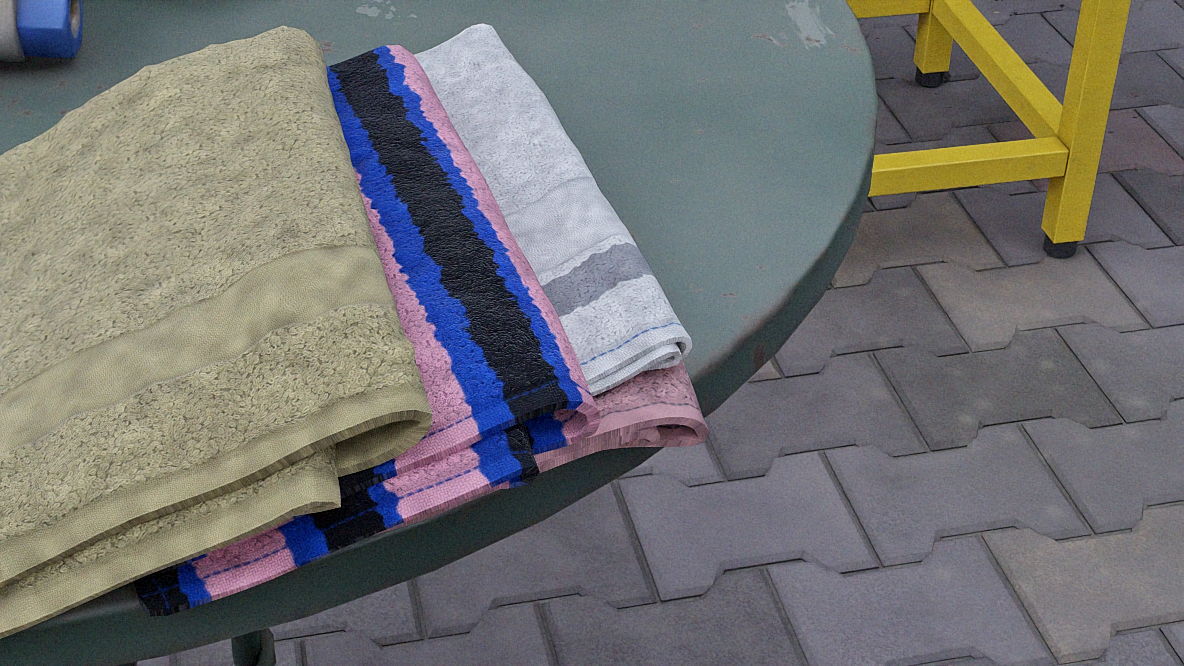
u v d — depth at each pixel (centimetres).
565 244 57.6
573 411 51.5
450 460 49.5
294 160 55.8
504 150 62.3
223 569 48.4
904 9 219.4
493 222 55.8
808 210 64.7
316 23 76.8
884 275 191.2
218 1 78.5
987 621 148.9
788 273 61.3
